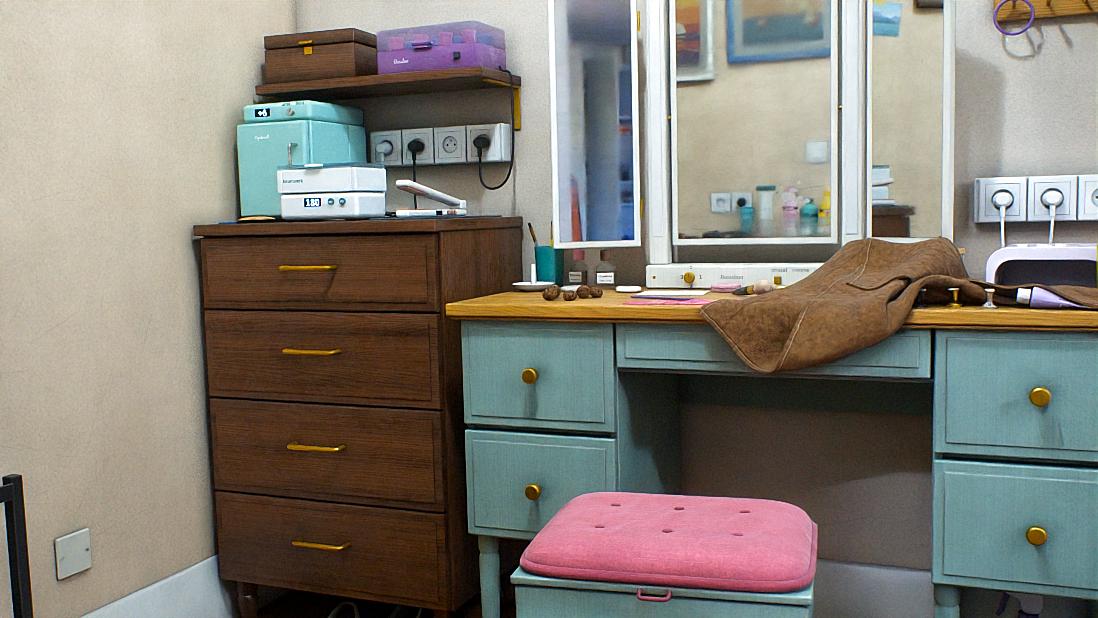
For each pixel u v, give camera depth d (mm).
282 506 2231
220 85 2343
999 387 1615
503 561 2328
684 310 1781
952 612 1705
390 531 2128
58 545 1936
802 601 1335
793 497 2235
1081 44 1937
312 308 2149
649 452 2071
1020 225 2009
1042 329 1573
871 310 1634
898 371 1673
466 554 2159
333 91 2389
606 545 1431
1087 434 1573
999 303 1650
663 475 2166
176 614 2215
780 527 1481
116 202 2065
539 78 2363
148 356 2152
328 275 2123
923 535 2138
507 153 2391
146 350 2147
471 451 1992
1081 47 1937
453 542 2104
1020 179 1955
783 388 2189
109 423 2057
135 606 2106
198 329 2289
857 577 2183
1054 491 1599
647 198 2293
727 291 2049
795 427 2218
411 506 2105
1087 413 1570
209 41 2307
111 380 2061
